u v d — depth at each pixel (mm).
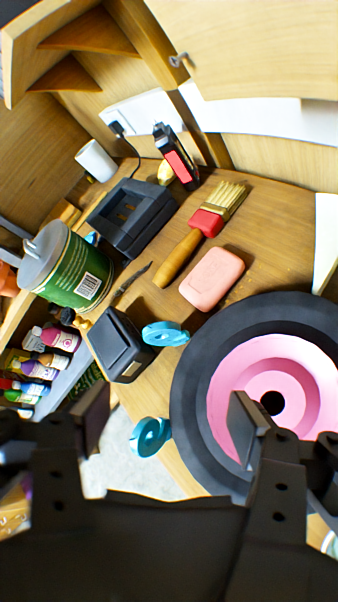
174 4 65
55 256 339
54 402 955
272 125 247
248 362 216
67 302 406
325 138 205
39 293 370
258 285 291
